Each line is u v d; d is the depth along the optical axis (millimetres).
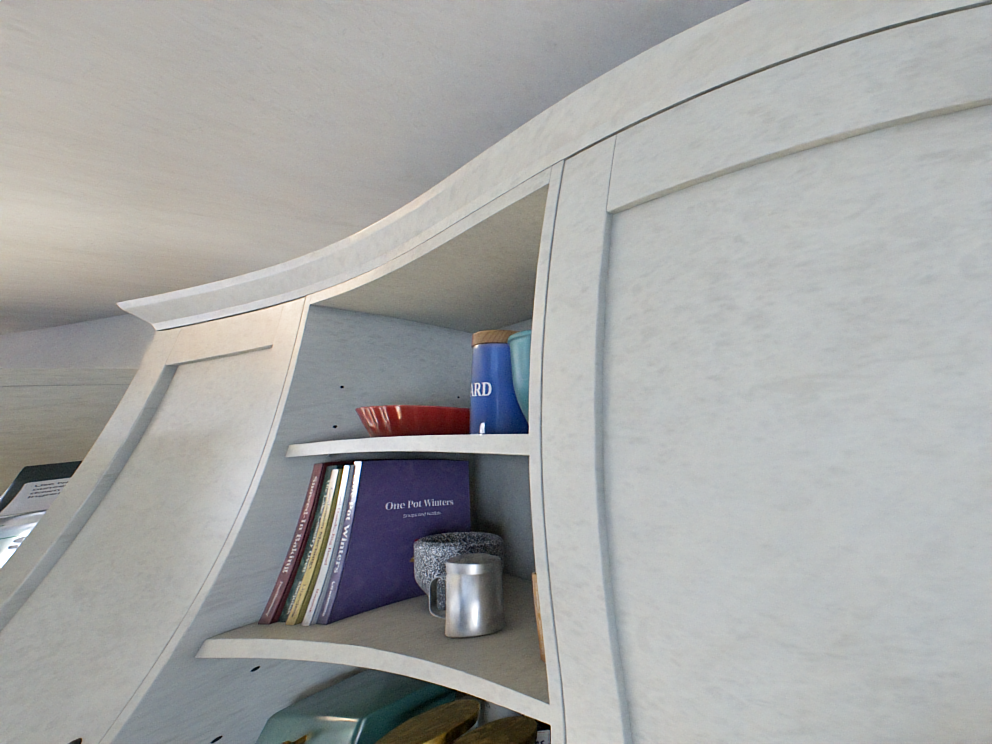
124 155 1046
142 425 808
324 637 541
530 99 928
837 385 311
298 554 630
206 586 618
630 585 349
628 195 393
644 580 344
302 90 832
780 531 311
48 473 1102
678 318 363
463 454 894
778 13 344
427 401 836
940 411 287
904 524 285
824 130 333
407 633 522
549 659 365
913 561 280
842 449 305
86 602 718
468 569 522
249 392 728
